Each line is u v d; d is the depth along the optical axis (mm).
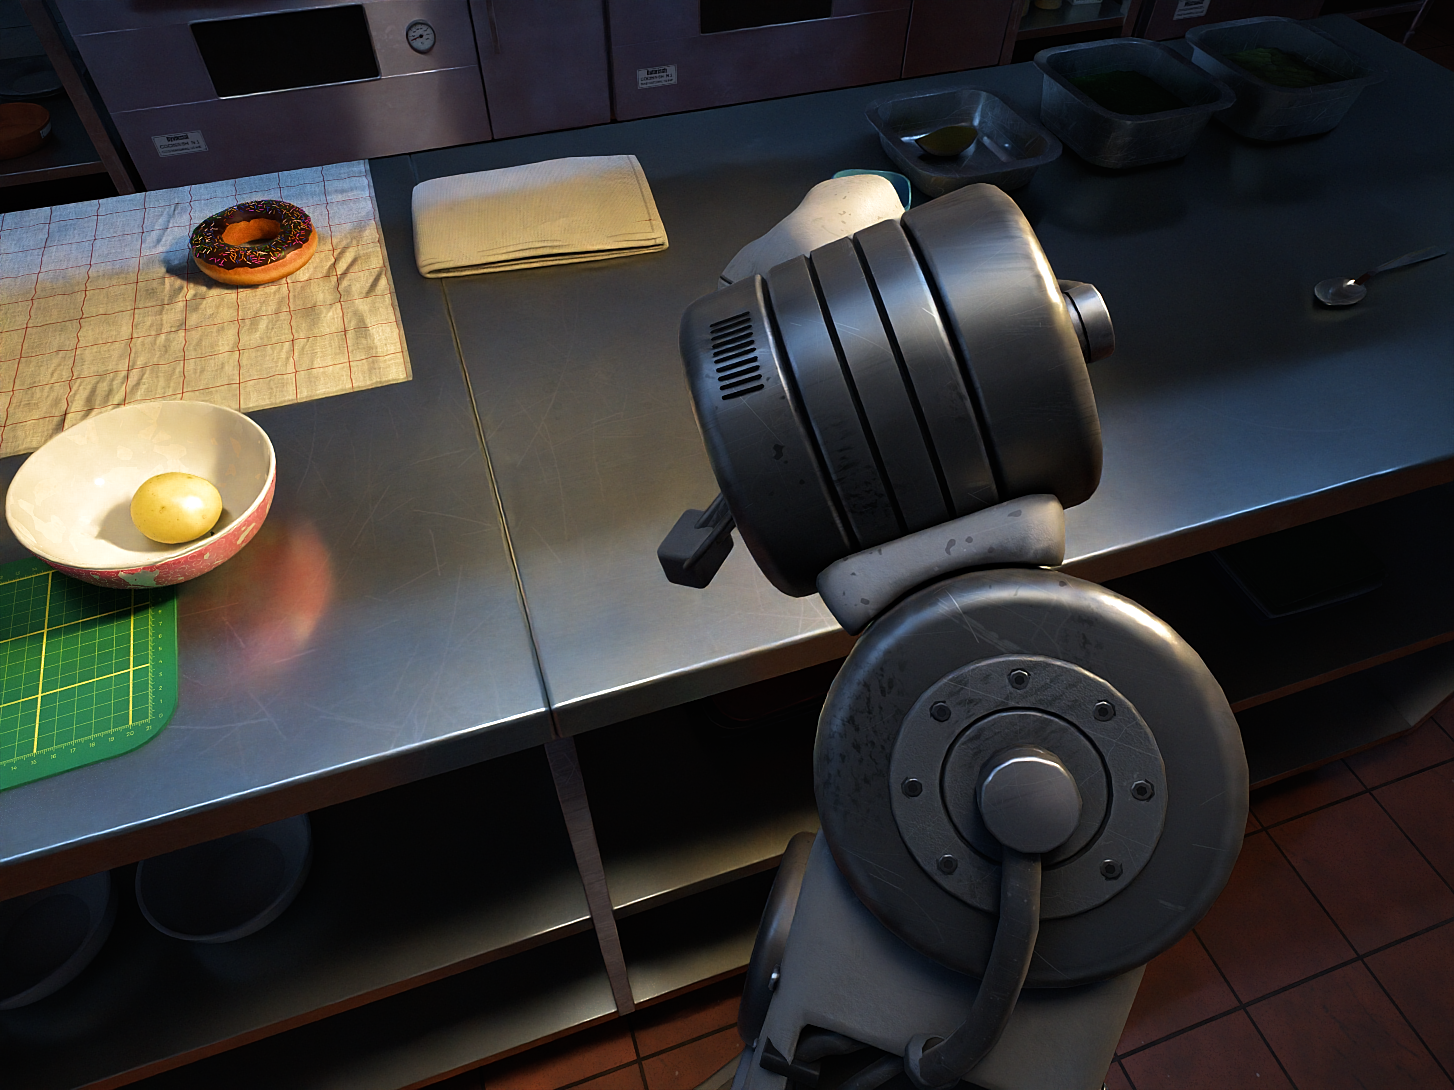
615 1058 1240
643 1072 1230
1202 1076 1231
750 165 970
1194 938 1344
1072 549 637
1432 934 1350
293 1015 813
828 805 165
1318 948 1337
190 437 645
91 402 725
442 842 914
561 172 921
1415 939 1345
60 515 597
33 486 584
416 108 2393
